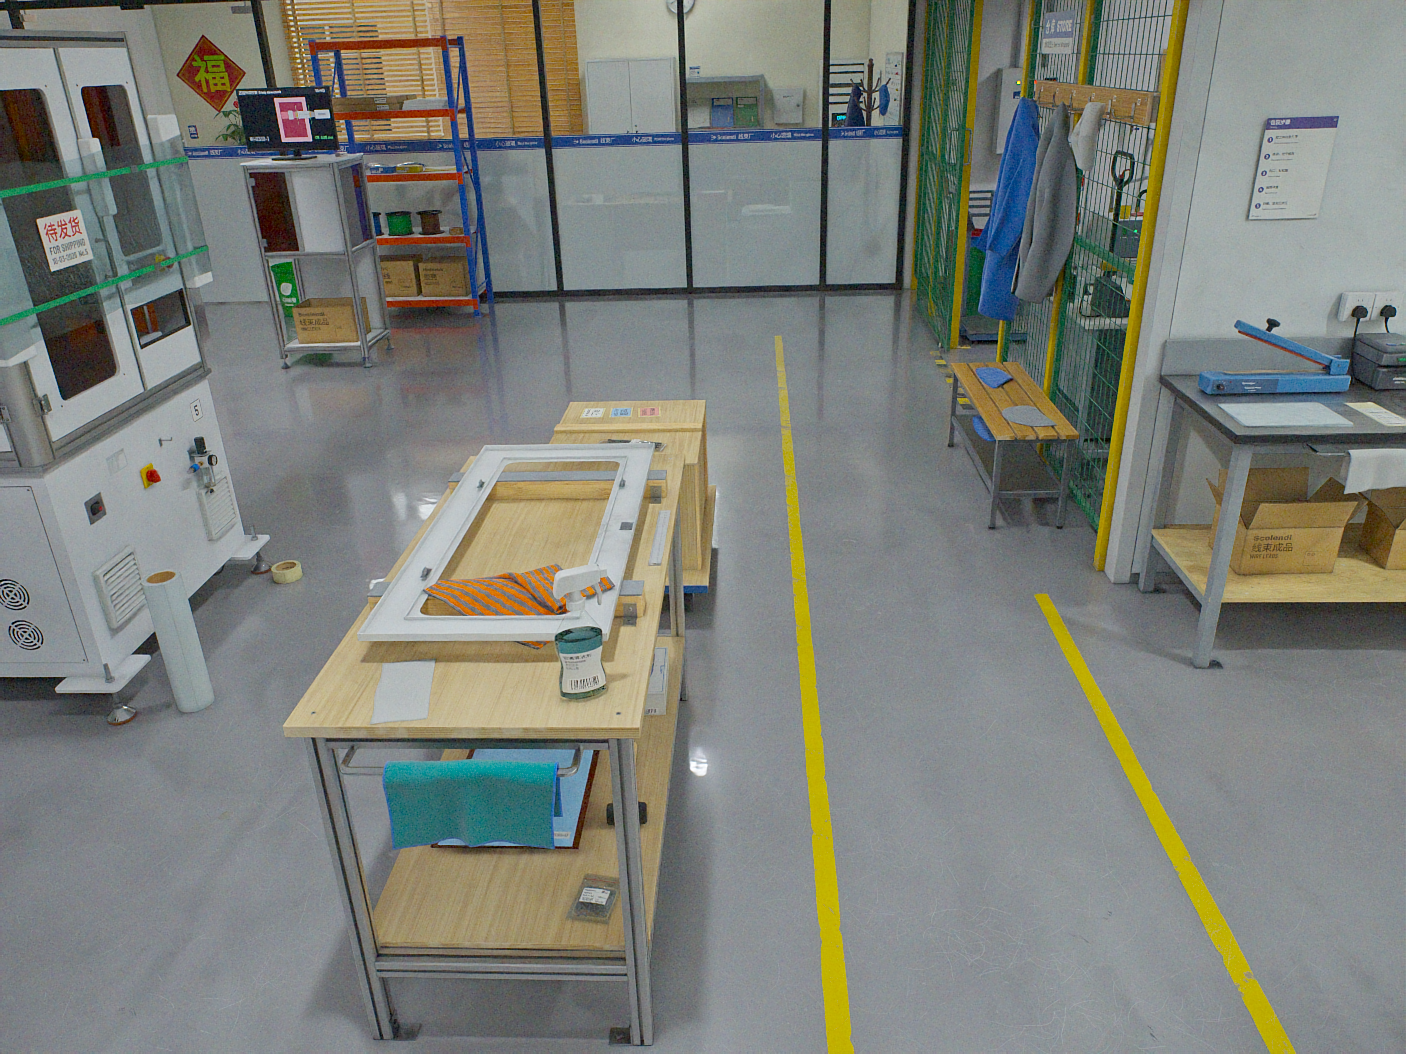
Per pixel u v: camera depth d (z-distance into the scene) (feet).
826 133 26.280
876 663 11.015
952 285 21.295
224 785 9.494
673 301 27.392
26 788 9.547
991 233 15.782
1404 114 10.161
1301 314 11.019
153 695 10.901
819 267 27.954
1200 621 10.593
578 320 25.769
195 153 27.371
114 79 10.533
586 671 5.871
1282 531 10.561
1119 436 12.031
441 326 25.656
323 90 20.647
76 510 9.983
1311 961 7.307
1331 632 11.288
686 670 10.422
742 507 14.891
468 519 7.903
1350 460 9.507
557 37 35.187
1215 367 11.218
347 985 7.387
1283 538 10.594
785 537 13.930
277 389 21.103
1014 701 10.300
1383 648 10.963
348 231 21.308
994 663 10.941
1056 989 7.161
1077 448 14.915
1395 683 10.371
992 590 12.398
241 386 21.386
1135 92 11.158
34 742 10.201
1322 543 10.610
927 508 14.650
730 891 8.094
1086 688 10.463
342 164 21.125
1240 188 10.522
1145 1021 6.905
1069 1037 6.813
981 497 14.942
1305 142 10.282
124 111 10.744
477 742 5.879
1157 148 10.739
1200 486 11.889
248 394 20.846
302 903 8.124
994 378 15.562
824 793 9.119
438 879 7.249
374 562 13.638
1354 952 7.366
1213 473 11.815
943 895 7.984
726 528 14.254
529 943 6.701
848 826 8.726
